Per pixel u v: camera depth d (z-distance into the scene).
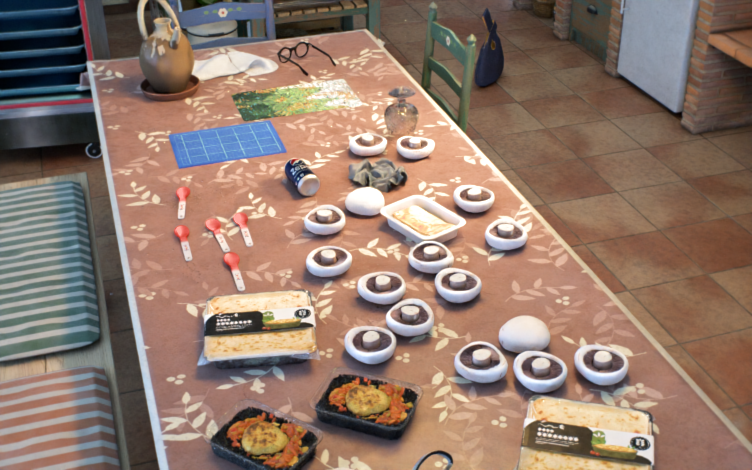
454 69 5.230
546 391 1.815
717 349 3.146
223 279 2.178
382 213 2.345
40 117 4.176
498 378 1.843
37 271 2.676
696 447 1.703
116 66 3.277
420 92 3.049
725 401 2.929
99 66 3.268
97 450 2.077
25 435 2.117
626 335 1.978
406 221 2.345
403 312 1.986
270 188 2.539
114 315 3.343
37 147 4.477
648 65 4.772
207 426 1.766
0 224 2.904
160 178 2.592
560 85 5.030
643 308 3.345
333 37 3.488
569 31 5.573
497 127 4.601
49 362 2.408
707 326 3.252
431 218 2.356
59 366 2.395
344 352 1.950
